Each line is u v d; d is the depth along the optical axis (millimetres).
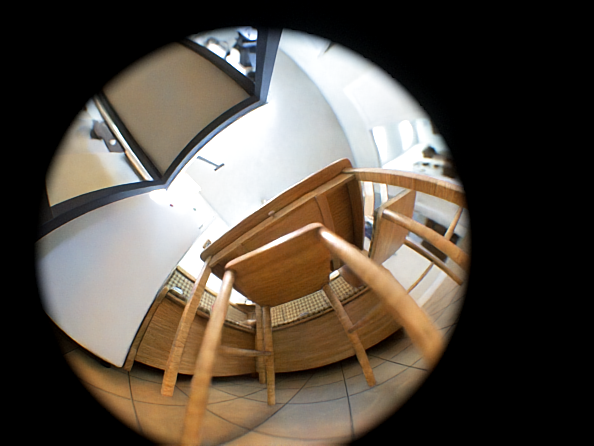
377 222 226
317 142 1526
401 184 116
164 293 409
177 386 156
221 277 661
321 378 246
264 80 111
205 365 102
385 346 184
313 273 328
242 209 2506
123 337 113
